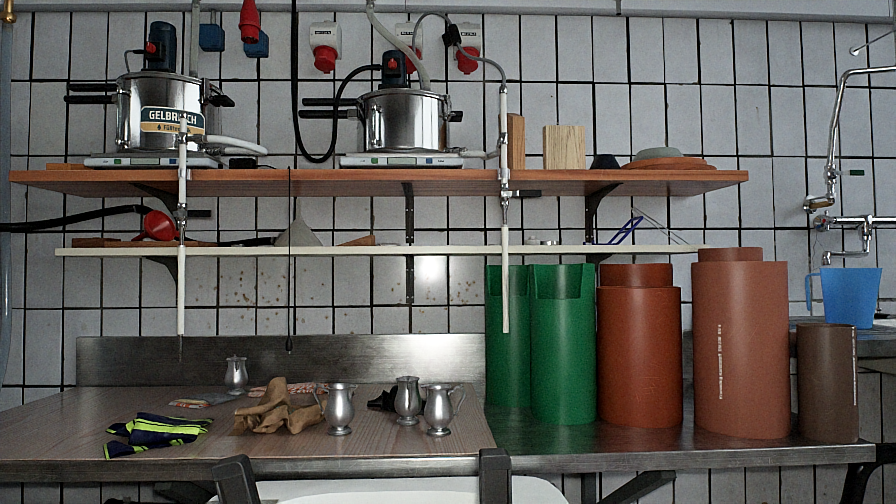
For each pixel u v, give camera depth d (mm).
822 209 1803
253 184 1473
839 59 1827
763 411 1108
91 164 1399
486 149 1760
